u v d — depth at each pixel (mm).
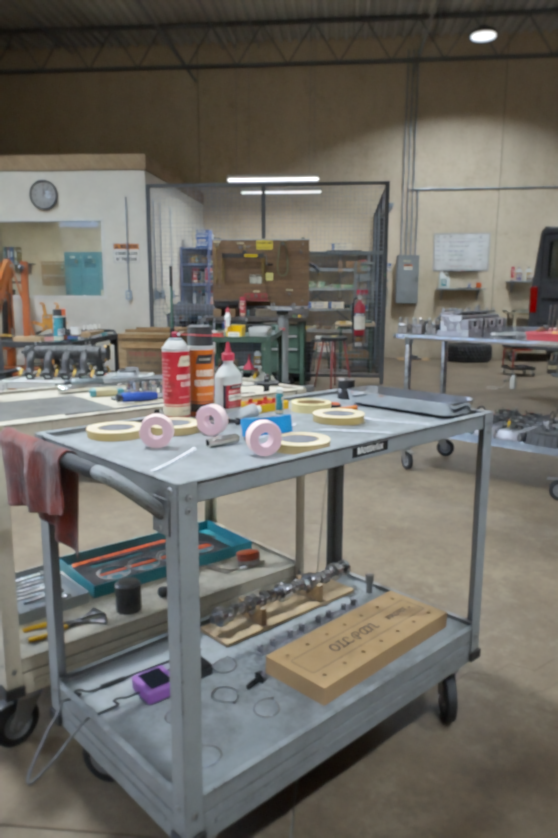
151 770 1306
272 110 11342
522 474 4377
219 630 1839
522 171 11128
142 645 1762
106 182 8401
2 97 11750
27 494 1271
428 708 1931
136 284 8602
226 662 1704
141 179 8351
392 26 10571
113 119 11630
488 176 11195
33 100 11706
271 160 11493
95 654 1837
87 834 1486
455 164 11211
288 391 2145
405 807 1564
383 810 1555
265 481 1242
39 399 2011
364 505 3738
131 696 1538
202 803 1242
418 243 11504
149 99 11509
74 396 2069
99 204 8460
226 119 11443
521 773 1676
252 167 11545
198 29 10590
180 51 11316
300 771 1433
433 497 3886
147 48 11360
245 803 1329
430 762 1712
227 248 8310
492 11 9884
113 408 1824
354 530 3350
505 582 2762
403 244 11531
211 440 1403
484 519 1817
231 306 8090
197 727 1207
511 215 11272
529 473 4401
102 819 1527
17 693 1699
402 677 1655
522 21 9915
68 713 1565
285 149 11437
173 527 1127
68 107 11669
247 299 8313
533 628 2389
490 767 1696
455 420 1653
